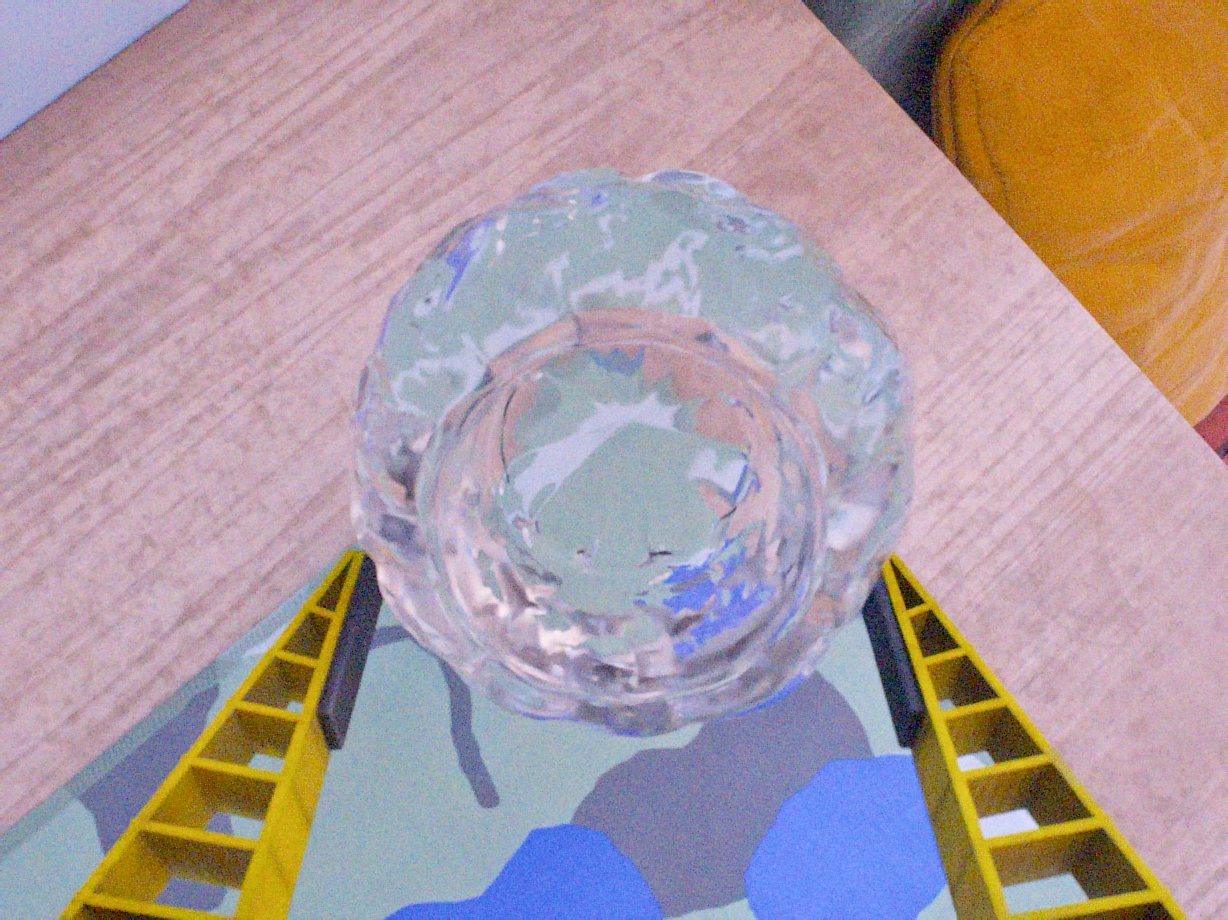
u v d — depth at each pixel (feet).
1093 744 0.736
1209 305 1.491
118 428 0.713
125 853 0.345
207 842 0.348
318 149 0.752
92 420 0.713
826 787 0.713
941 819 0.380
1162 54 1.116
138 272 0.729
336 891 0.681
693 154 0.774
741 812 0.707
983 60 1.117
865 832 0.711
